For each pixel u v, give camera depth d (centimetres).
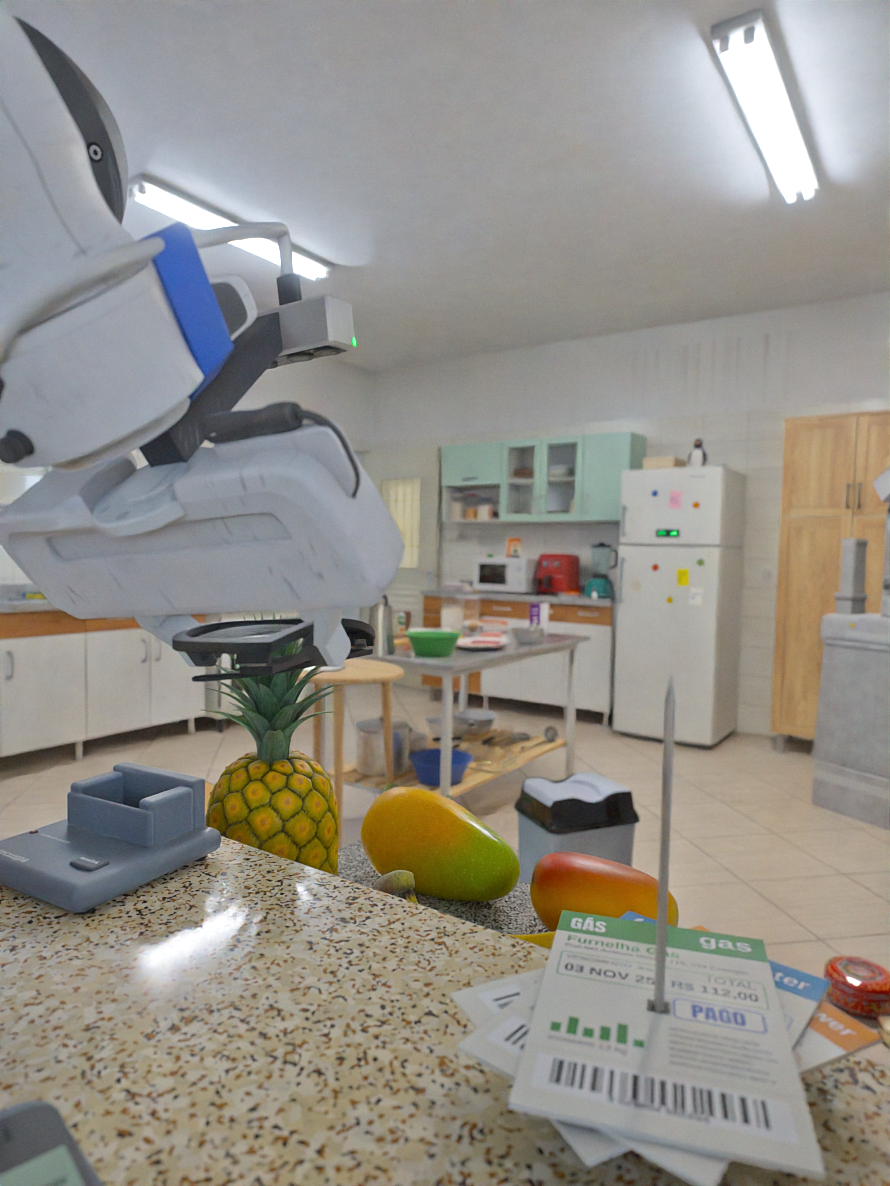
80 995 34.2
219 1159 25.2
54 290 24.4
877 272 426.5
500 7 225.6
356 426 668.5
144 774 51.3
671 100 269.8
